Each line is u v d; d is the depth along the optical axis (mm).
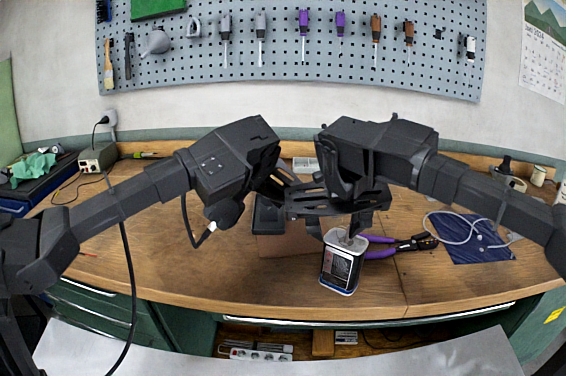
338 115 982
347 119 290
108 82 871
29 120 1015
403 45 810
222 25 773
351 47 834
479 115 921
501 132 941
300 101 965
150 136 1056
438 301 449
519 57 763
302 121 1002
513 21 688
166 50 858
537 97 829
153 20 796
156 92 963
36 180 774
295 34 825
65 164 913
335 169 296
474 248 576
